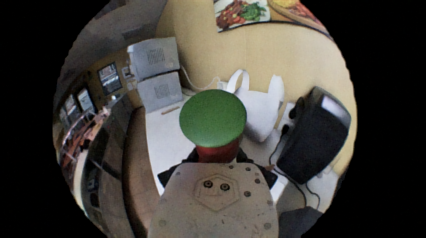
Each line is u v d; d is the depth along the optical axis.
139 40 1.889
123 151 1.389
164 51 0.583
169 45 0.576
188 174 0.080
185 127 0.063
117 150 1.119
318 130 0.106
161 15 0.957
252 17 0.213
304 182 0.143
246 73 0.393
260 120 0.324
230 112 0.062
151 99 0.719
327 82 0.104
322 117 0.091
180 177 0.076
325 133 0.087
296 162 0.178
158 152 0.389
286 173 0.221
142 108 3.292
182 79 1.345
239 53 0.428
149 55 0.532
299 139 0.167
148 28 1.377
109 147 0.916
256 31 0.268
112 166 0.786
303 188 0.137
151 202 0.721
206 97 0.073
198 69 0.863
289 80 0.273
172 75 0.730
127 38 1.299
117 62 1.954
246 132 0.412
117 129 1.419
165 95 0.782
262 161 0.297
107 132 1.009
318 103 0.102
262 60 0.341
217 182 0.068
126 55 2.051
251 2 0.141
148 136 0.490
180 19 0.648
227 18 0.310
